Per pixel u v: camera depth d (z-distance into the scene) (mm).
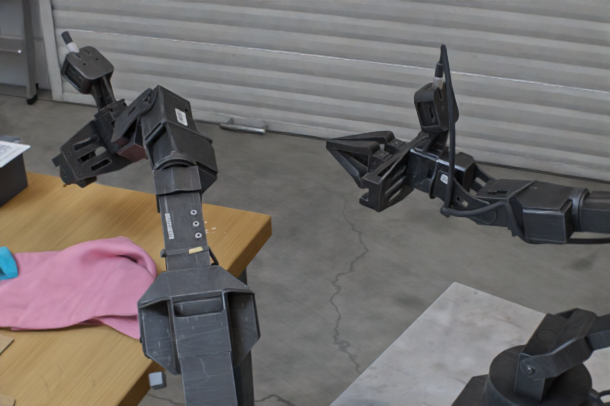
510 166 3028
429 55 2968
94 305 932
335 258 2538
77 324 935
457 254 2547
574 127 2892
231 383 692
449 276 2449
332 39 3072
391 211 2769
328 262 2521
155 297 775
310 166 3046
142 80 3423
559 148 2948
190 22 3244
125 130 968
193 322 702
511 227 925
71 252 1001
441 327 1253
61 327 930
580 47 2772
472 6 2840
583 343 946
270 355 2162
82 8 3379
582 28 2738
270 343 2203
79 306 941
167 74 3372
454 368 1174
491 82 2925
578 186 2897
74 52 1004
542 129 2939
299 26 3089
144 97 954
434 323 1261
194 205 860
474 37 2882
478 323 1259
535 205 895
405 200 2829
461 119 3027
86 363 878
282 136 3261
